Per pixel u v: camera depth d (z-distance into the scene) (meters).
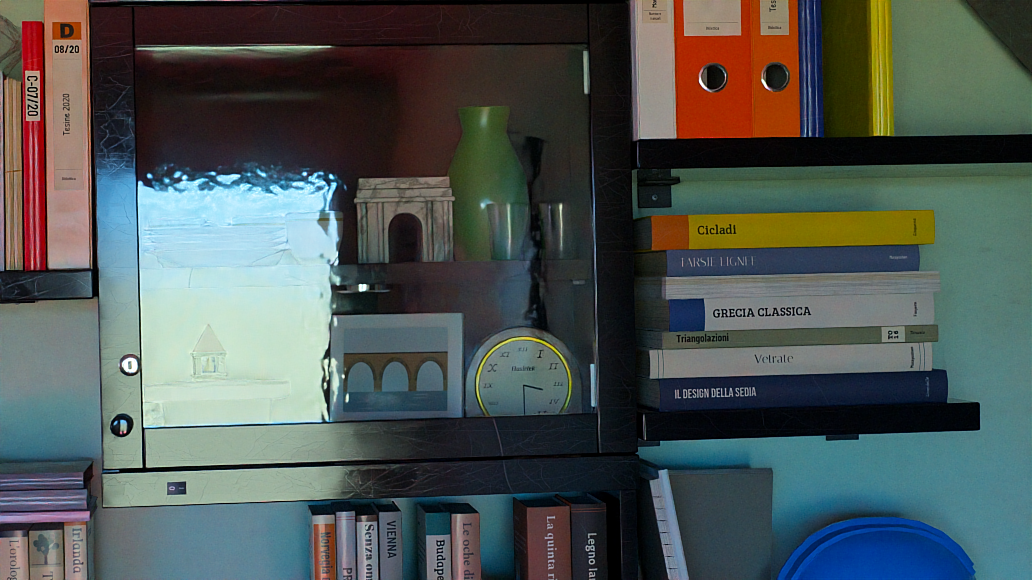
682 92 2.267
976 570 2.653
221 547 2.538
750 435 2.290
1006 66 2.656
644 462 2.420
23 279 2.195
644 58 2.261
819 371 2.308
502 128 2.450
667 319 2.309
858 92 2.346
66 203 2.235
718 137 2.272
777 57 2.279
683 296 2.284
